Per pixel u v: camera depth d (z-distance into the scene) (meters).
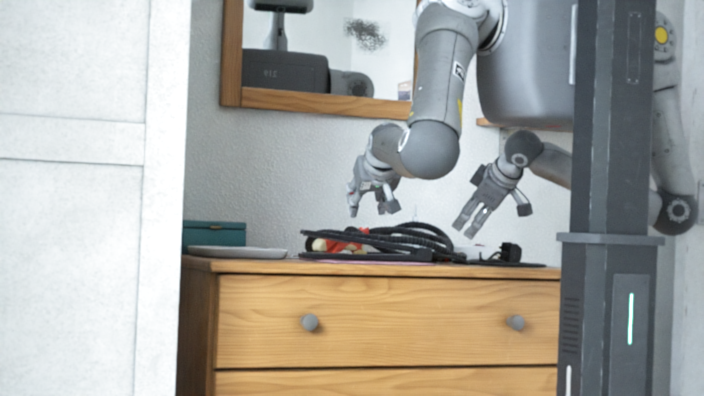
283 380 2.435
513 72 2.260
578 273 2.185
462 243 3.117
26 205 2.090
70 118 2.119
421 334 2.559
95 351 2.139
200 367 2.428
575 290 2.190
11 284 2.081
